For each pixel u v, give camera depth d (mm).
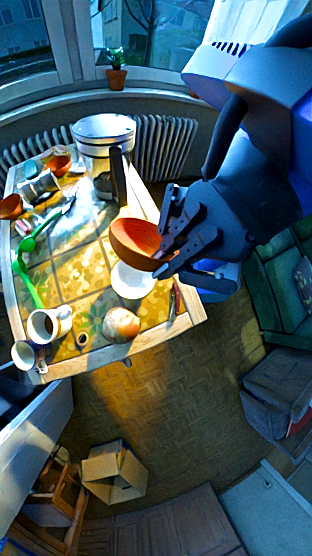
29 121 333
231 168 54
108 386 860
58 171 369
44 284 341
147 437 795
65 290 349
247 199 56
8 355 752
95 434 738
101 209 411
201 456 789
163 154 829
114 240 155
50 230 372
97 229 396
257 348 1101
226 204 83
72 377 829
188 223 109
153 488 629
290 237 877
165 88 442
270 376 728
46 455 309
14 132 335
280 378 648
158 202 1223
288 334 780
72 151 453
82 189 417
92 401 811
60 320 271
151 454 752
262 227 63
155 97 429
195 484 679
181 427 853
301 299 755
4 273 319
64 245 371
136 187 448
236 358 1050
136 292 360
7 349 761
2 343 760
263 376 793
